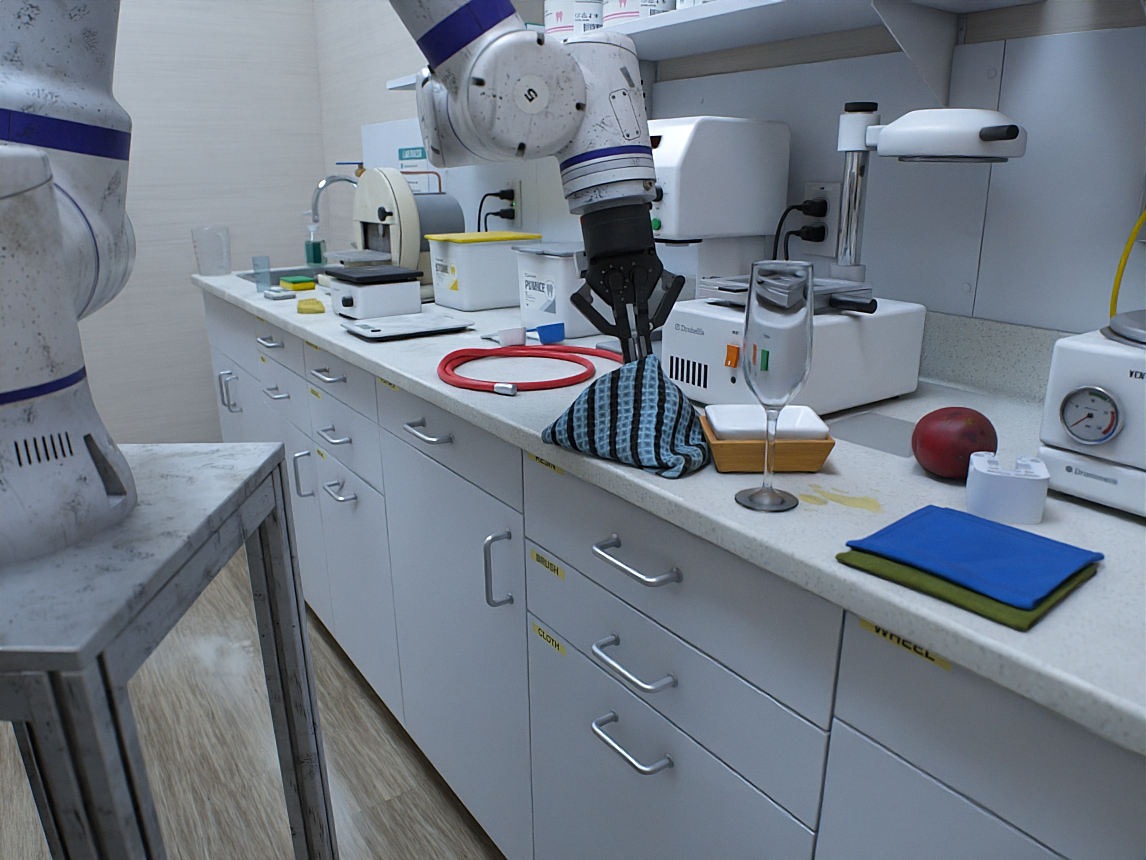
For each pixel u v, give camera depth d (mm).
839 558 626
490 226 2163
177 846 1487
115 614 500
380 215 1893
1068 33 945
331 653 2120
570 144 826
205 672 2032
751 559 690
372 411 1477
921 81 1112
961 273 1118
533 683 1139
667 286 871
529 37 635
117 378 2910
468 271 1761
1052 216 1003
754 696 762
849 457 864
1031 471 697
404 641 1564
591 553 953
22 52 657
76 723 475
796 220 1337
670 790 906
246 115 2938
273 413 2097
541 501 1027
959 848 599
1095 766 502
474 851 1487
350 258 1907
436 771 1694
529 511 1058
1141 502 679
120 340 2885
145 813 528
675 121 1185
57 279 588
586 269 934
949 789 600
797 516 716
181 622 2263
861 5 1017
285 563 823
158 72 2739
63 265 600
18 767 1681
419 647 1500
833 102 1235
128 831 505
